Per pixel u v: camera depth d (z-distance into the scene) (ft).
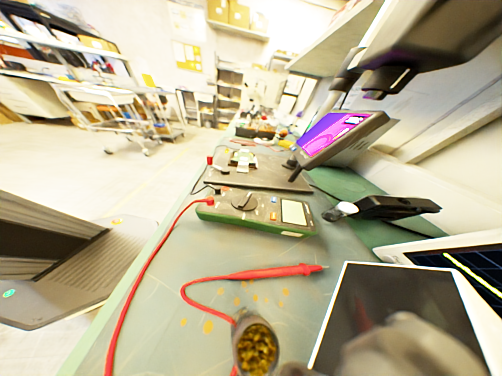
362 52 0.488
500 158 0.739
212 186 0.583
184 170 4.915
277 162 1.198
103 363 0.264
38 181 3.376
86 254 1.620
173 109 10.614
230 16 6.326
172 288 0.377
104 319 0.315
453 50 0.262
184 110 10.010
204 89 9.426
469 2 0.220
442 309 0.253
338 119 0.546
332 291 0.434
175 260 0.439
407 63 0.315
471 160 0.829
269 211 0.567
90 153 4.887
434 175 0.907
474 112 0.778
